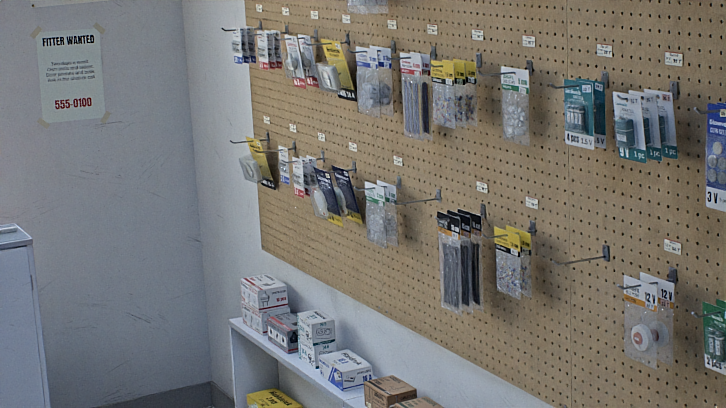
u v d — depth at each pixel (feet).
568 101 7.581
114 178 14.133
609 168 7.651
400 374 10.702
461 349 9.573
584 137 7.504
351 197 10.677
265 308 12.287
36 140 13.656
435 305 9.831
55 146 13.762
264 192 12.602
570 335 8.276
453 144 9.230
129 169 14.195
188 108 14.385
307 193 11.216
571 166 7.990
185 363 14.941
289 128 11.819
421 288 9.992
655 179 7.289
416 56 9.120
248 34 11.364
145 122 14.181
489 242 8.991
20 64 13.432
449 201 9.403
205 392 15.087
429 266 9.823
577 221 8.020
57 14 13.516
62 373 14.265
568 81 7.547
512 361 8.955
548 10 7.960
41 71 13.542
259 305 12.254
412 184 9.869
